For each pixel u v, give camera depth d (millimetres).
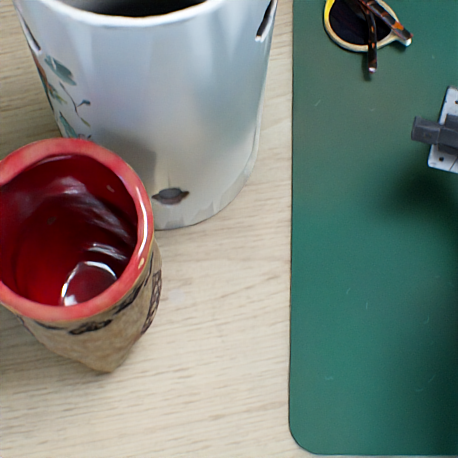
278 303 658
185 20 397
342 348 647
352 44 695
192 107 485
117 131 508
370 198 673
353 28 701
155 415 638
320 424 634
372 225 668
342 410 636
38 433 633
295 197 672
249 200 676
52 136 685
